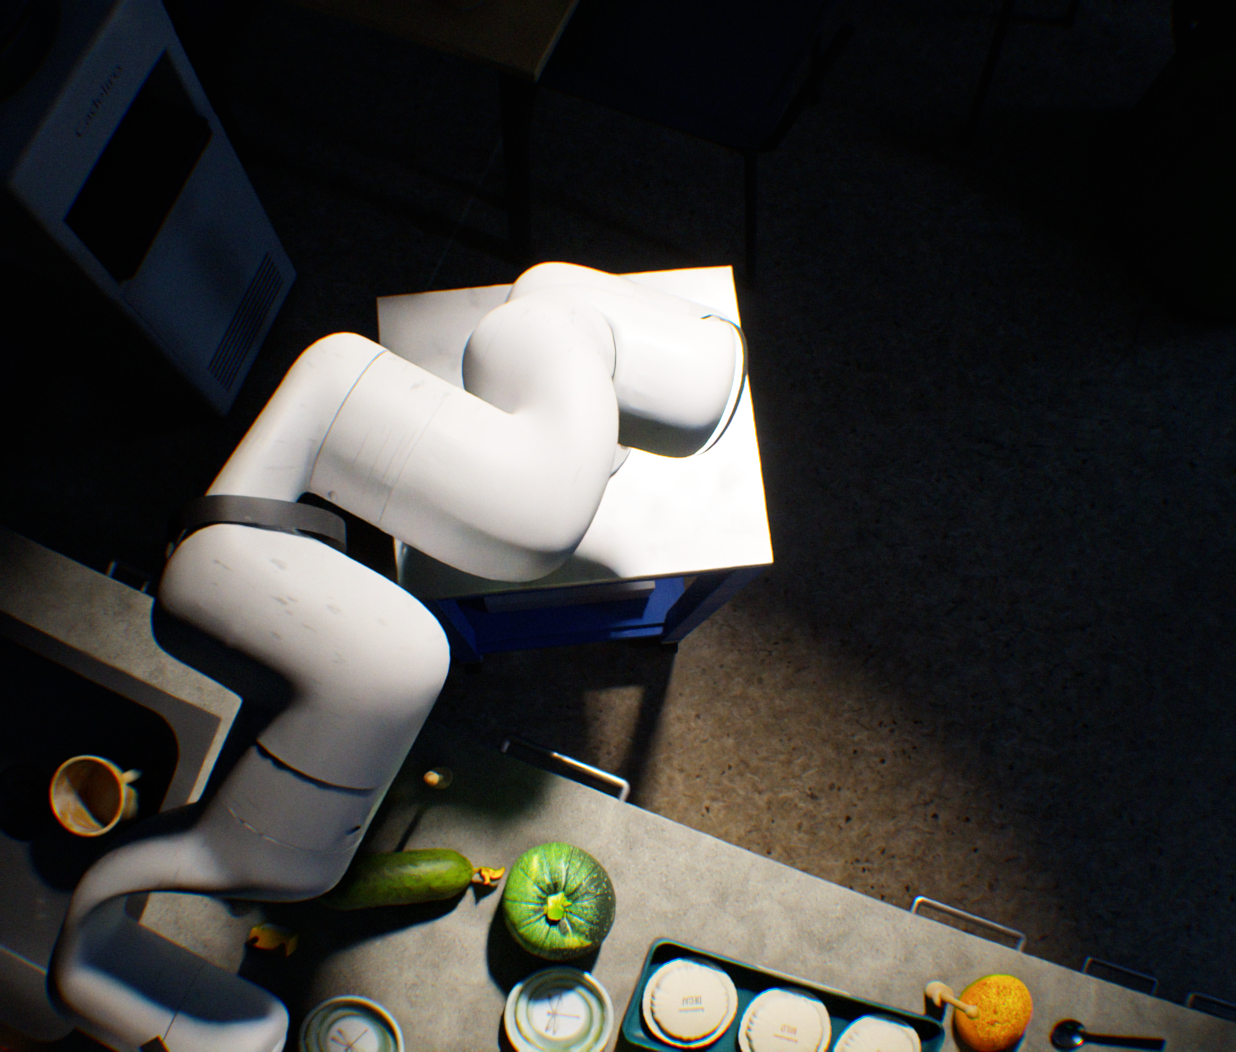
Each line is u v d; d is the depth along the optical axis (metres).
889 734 2.000
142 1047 0.592
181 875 0.566
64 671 1.232
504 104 1.564
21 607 1.077
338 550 0.603
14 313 1.869
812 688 2.008
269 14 2.189
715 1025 1.017
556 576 1.128
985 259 2.158
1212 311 2.125
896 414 2.097
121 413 2.040
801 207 2.158
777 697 2.003
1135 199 2.065
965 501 2.075
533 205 2.136
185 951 0.641
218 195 1.622
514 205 1.872
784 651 2.017
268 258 1.911
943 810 1.981
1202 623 2.056
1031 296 2.149
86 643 1.075
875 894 1.952
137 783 1.168
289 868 0.561
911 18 2.245
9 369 1.926
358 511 0.607
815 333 2.116
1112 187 2.152
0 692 1.224
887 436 2.089
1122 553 2.072
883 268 2.144
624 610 1.797
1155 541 2.079
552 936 0.972
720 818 1.965
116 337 1.679
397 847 1.056
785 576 2.039
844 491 2.069
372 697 0.534
